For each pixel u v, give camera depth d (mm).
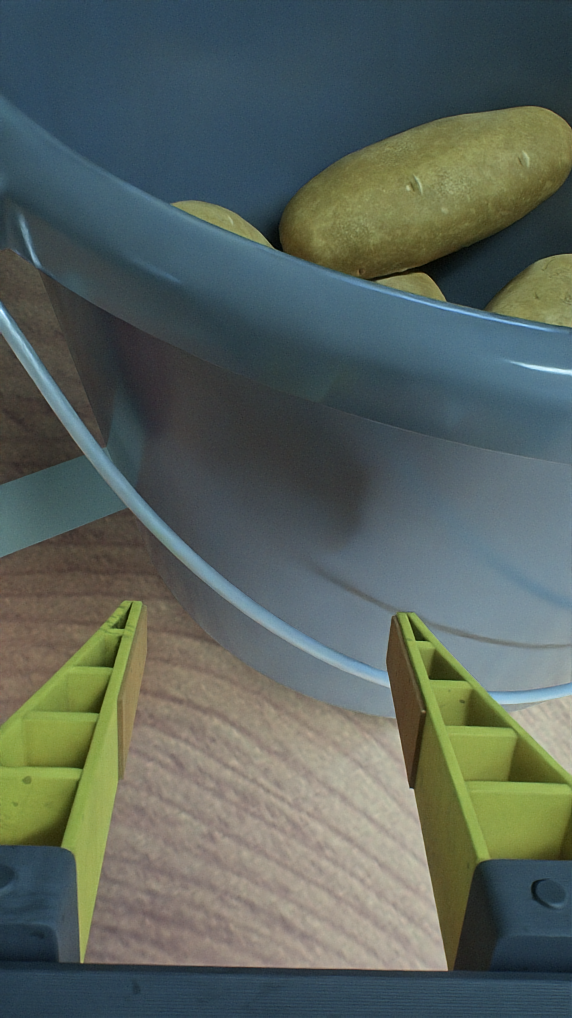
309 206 378
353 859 318
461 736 149
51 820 135
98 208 145
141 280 143
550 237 434
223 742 342
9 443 429
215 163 394
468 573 216
